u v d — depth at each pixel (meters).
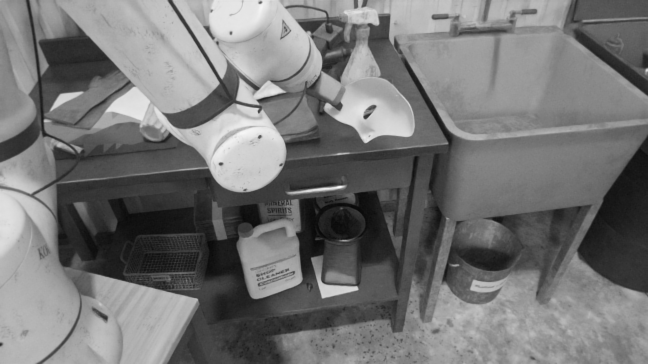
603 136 1.150
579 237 1.489
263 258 1.384
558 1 1.587
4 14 1.333
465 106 1.651
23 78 1.476
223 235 1.694
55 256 0.557
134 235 1.726
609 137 1.156
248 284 1.465
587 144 1.162
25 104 0.578
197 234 1.602
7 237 0.461
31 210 0.557
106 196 1.062
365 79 0.906
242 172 0.563
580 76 1.448
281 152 0.573
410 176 1.141
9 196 0.510
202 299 1.508
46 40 1.342
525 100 1.674
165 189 1.075
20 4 1.326
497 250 1.809
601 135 1.146
